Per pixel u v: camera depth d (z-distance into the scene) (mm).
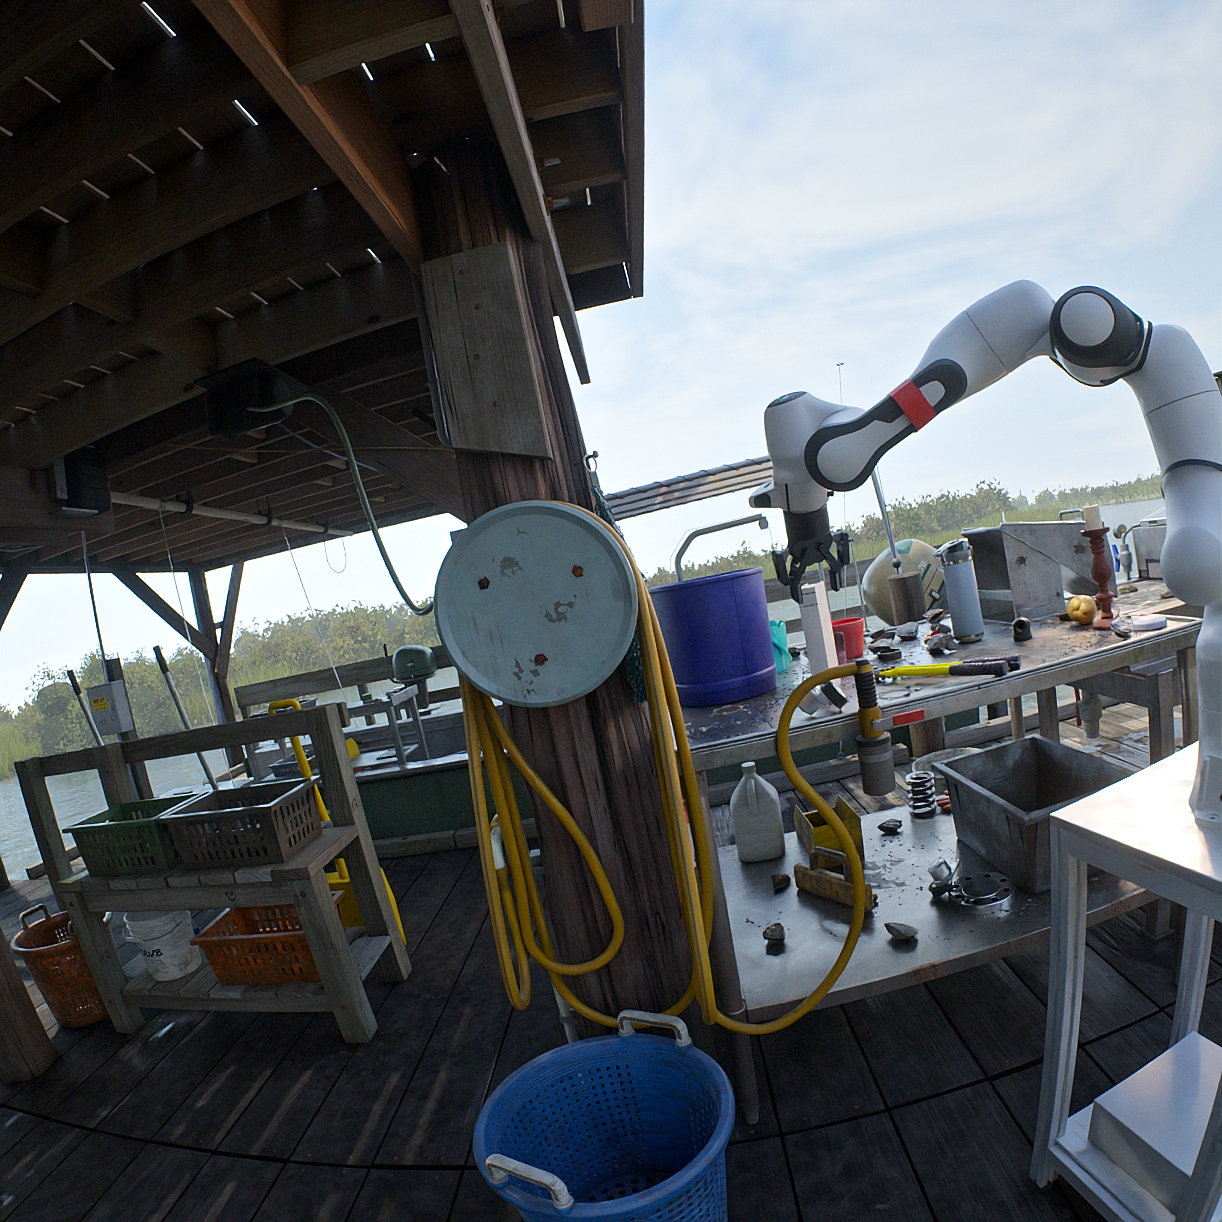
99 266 1248
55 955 1885
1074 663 1152
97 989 1983
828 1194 1018
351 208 1538
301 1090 1594
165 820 1837
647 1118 1176
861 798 3069
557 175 1507
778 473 1047
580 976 1355
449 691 7166
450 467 3128
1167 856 624
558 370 1351
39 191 892
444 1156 1309
